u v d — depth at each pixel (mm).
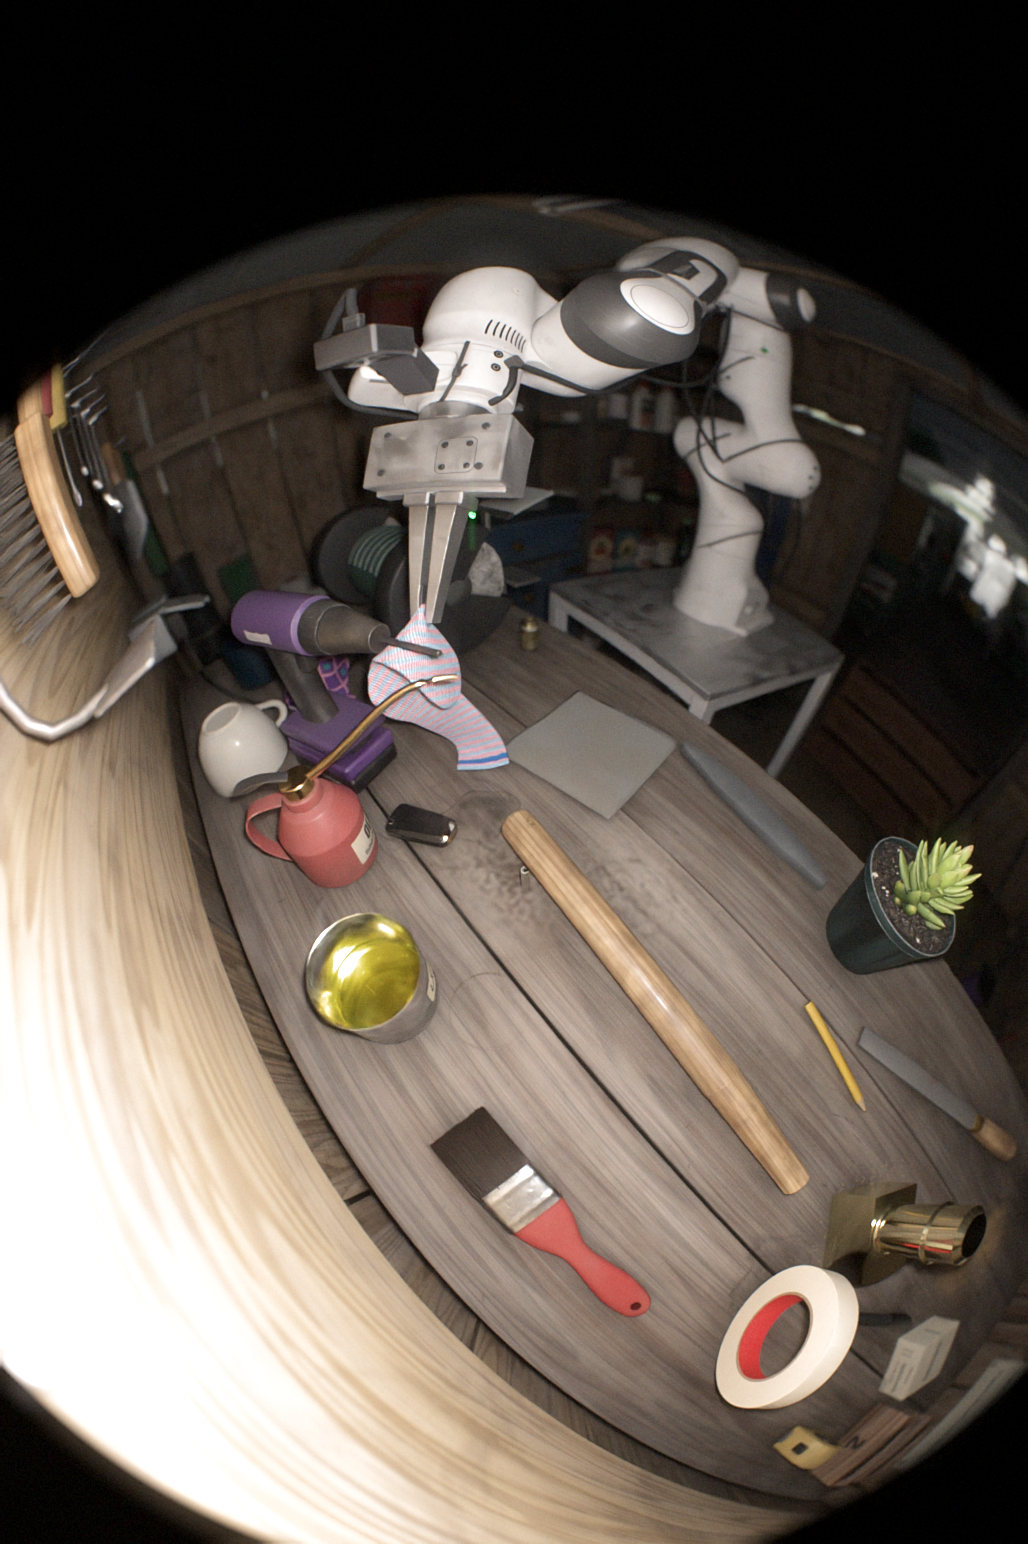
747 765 478
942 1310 133
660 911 390
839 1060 306
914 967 347
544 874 377
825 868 408
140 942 183
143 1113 113
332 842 354
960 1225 109
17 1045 66
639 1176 284
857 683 1196
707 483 431
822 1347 110
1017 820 1015
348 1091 319
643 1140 298
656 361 123
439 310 97
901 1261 161
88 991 119
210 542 807
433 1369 123
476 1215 273
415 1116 311
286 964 372
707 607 610
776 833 412
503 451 192
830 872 406
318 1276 132
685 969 363
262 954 376
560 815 442
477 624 489
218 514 749
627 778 457
